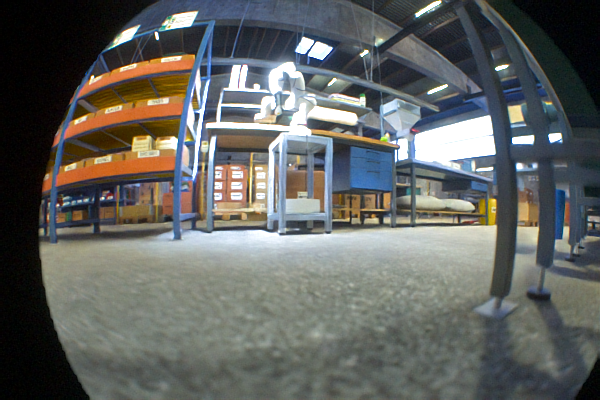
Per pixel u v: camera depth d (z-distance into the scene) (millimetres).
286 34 9523
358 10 6873
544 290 376
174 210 1306
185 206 3957
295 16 5924
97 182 1556
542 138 339
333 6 6434
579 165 876
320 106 2648
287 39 9958
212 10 4609
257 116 1963
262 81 13755
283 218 1654
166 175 1948
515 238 341
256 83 13605
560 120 602
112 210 3306
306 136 1672
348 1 6506
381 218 3208
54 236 777
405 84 12856
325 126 22613
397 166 2841
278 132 1950
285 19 5805
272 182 1940
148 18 3369
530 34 275
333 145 2451
